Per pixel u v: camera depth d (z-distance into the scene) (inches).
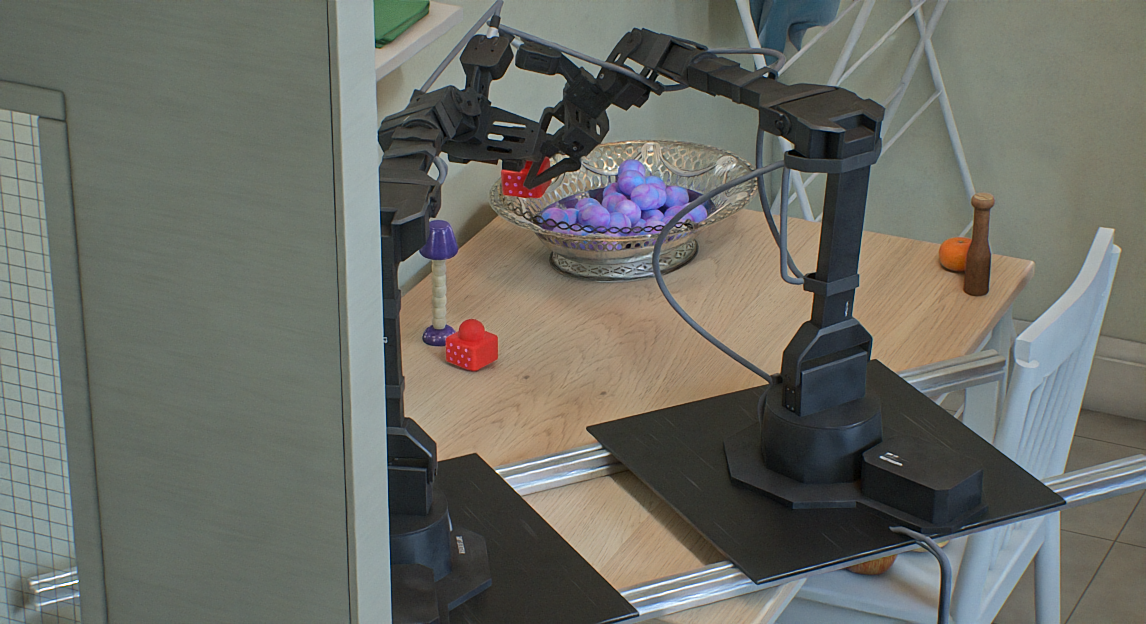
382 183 118.36
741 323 148.46
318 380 71.66
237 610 76.05
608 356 145.28
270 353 71.89
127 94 70.18
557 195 156.28
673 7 179.47
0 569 123.86
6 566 124.23
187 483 74.83
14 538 124.34
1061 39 189.54
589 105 136.15
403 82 148.43
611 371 143.89
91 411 75.06
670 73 132.84
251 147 69.40
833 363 130.27
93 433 75.36
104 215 72.08
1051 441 151.61
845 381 131.12
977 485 128.80
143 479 75.37
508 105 160.54
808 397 130.22
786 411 130.94
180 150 70.28
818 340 128.93
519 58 134.86
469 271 153.61
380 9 139.46
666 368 144.18
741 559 125.91
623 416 139.89
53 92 70.93
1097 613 177.35
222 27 68.22
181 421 74.00
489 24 132.99
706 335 132.46
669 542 129.81
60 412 125.53
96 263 72.85
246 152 69.52
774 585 126.54
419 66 149.69
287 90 68.27
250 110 68.94
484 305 150.15
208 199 70.58
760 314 149.35
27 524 125.03
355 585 74.07
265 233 70.35
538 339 146.86
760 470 131.92
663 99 181.14
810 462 130.37
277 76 68.21
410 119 125.22
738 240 157.01
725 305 150.23
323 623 75.06
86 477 75.96
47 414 124.63
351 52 67.83
